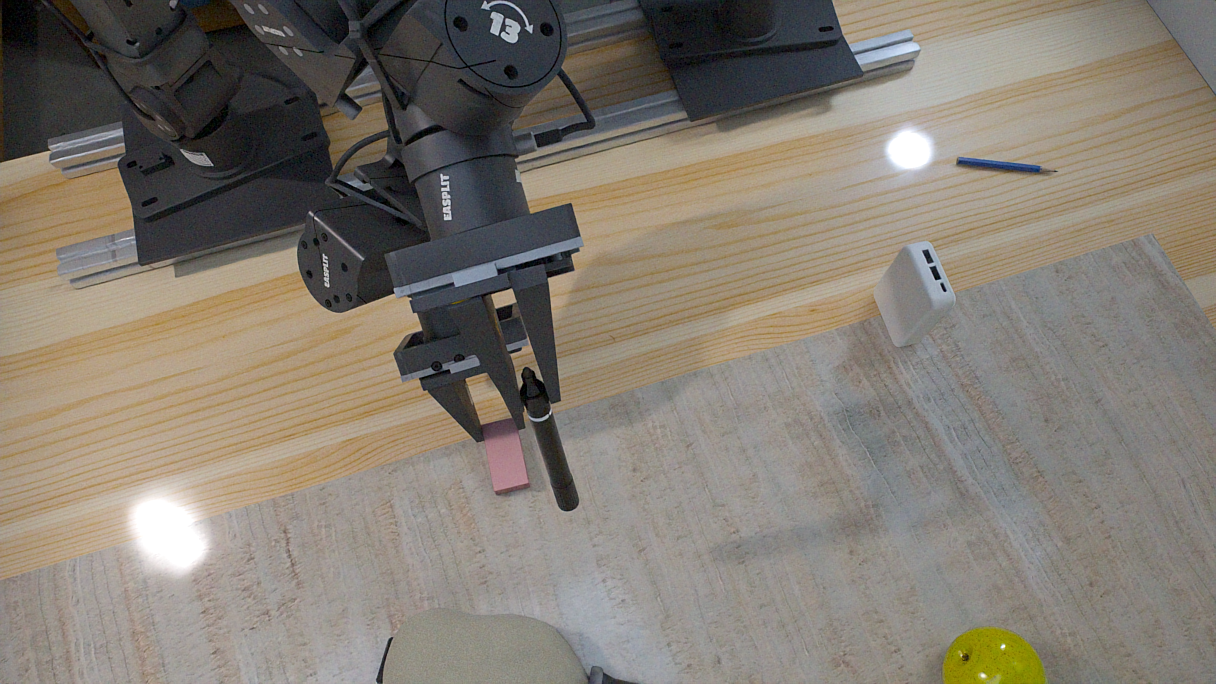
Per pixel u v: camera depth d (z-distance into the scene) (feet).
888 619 2.162
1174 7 2.870
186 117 2.136
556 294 2.518
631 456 2.324
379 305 2.501
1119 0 2.972
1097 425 2.365
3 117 5.956
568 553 2.222
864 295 2.522
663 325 2.481
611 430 2.353
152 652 2.123
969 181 2.679
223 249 2.560
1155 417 2.375
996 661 1.909
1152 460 2.327
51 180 2.664
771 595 2.183
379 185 1.828
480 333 1.422
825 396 2.394
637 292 2.522
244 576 2.196
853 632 2.149
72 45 6.208
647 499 2.279
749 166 2.697
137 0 1.884
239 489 2.287
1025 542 2.239
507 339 2.012
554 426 1.665
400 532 2.241
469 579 2.196
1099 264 2.562
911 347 2.454
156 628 2.145
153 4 1.924
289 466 2.312
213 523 2.248
